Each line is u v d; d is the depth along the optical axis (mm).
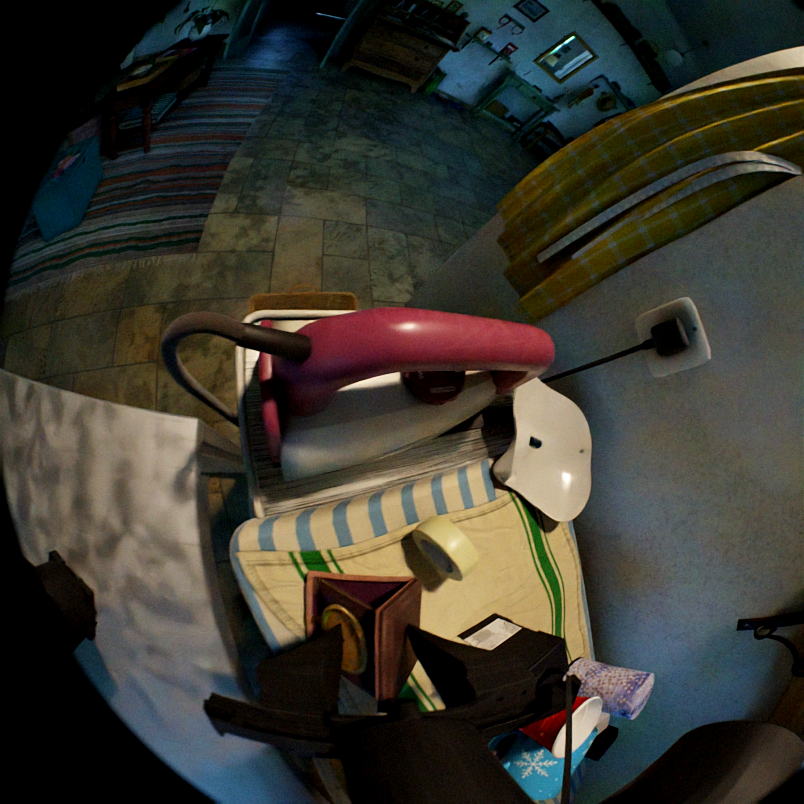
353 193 1252
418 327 118
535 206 370
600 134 285
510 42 1580
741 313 236
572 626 303
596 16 1101
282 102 956
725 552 249
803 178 124
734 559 237
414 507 226
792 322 188
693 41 932
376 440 176
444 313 138
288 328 147
